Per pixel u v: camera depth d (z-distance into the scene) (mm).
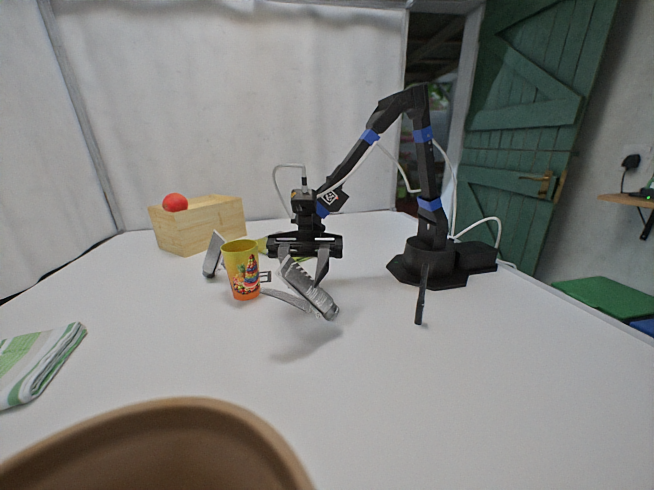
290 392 377
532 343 453
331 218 1223
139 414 222
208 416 224
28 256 705
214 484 222
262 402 363
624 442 304
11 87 704
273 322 525
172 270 756
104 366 430
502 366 409
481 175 1853
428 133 558
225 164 1108
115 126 992
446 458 294
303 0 940
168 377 407
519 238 1605
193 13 913
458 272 680
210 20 928
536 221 1484
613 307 1059
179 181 1104
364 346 457
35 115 775
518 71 1502
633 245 1213
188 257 841
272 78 1034
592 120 1326
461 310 545
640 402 349
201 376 407
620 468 281
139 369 423
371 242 922
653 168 1125
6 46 707
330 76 1083
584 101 1200
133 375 412
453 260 652
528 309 542
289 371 411
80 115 928
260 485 203
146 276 725
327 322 520
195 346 468
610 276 1311
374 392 373
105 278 721
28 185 725
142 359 442
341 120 1156
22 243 693
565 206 1490
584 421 328
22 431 335
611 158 1264
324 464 291
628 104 1186
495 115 1689
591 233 1375
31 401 374
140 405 224
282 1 939
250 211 1210
